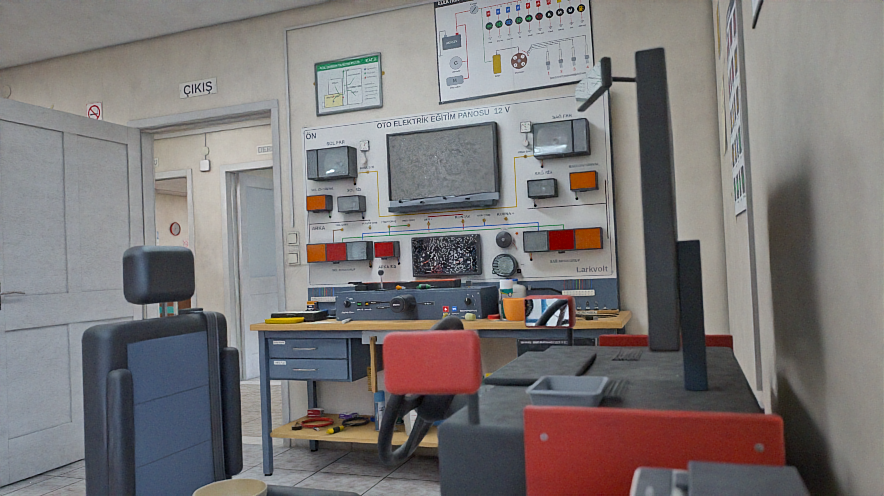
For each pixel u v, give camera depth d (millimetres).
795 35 1080
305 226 3914
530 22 3517
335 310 3692
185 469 1829
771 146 1425
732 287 2828
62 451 3795
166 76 4385
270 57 4098
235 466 1981
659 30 3290
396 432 3377
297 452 3889
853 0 727
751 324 2074
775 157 1374
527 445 957
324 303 3869
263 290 6876
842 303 851
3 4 3797
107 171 4206
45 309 3738
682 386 1217
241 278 6571
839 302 867
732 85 2212
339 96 3917
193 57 4308
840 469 913
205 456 1906
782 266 1355
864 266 738
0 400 3469
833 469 959
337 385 3916
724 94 2715
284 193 4055
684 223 3243
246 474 3507
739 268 2418
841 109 805
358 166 3793
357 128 3797
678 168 3255
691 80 3236
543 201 3414
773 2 1294
